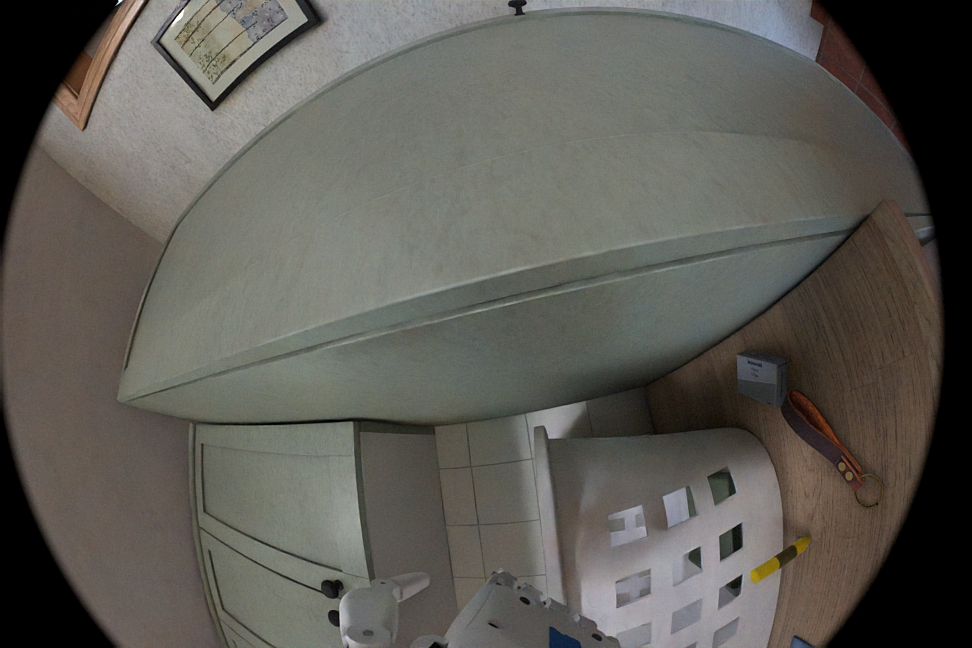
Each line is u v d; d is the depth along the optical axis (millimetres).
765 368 166
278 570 321
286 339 122
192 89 242
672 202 87
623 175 98
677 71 135
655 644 103
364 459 388
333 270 123
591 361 232
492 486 592
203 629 254
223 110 337
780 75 107
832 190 56
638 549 156
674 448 218
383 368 175
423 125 171
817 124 74
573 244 92
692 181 87
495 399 357
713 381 288
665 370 401
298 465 399
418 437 587
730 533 179
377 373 184
